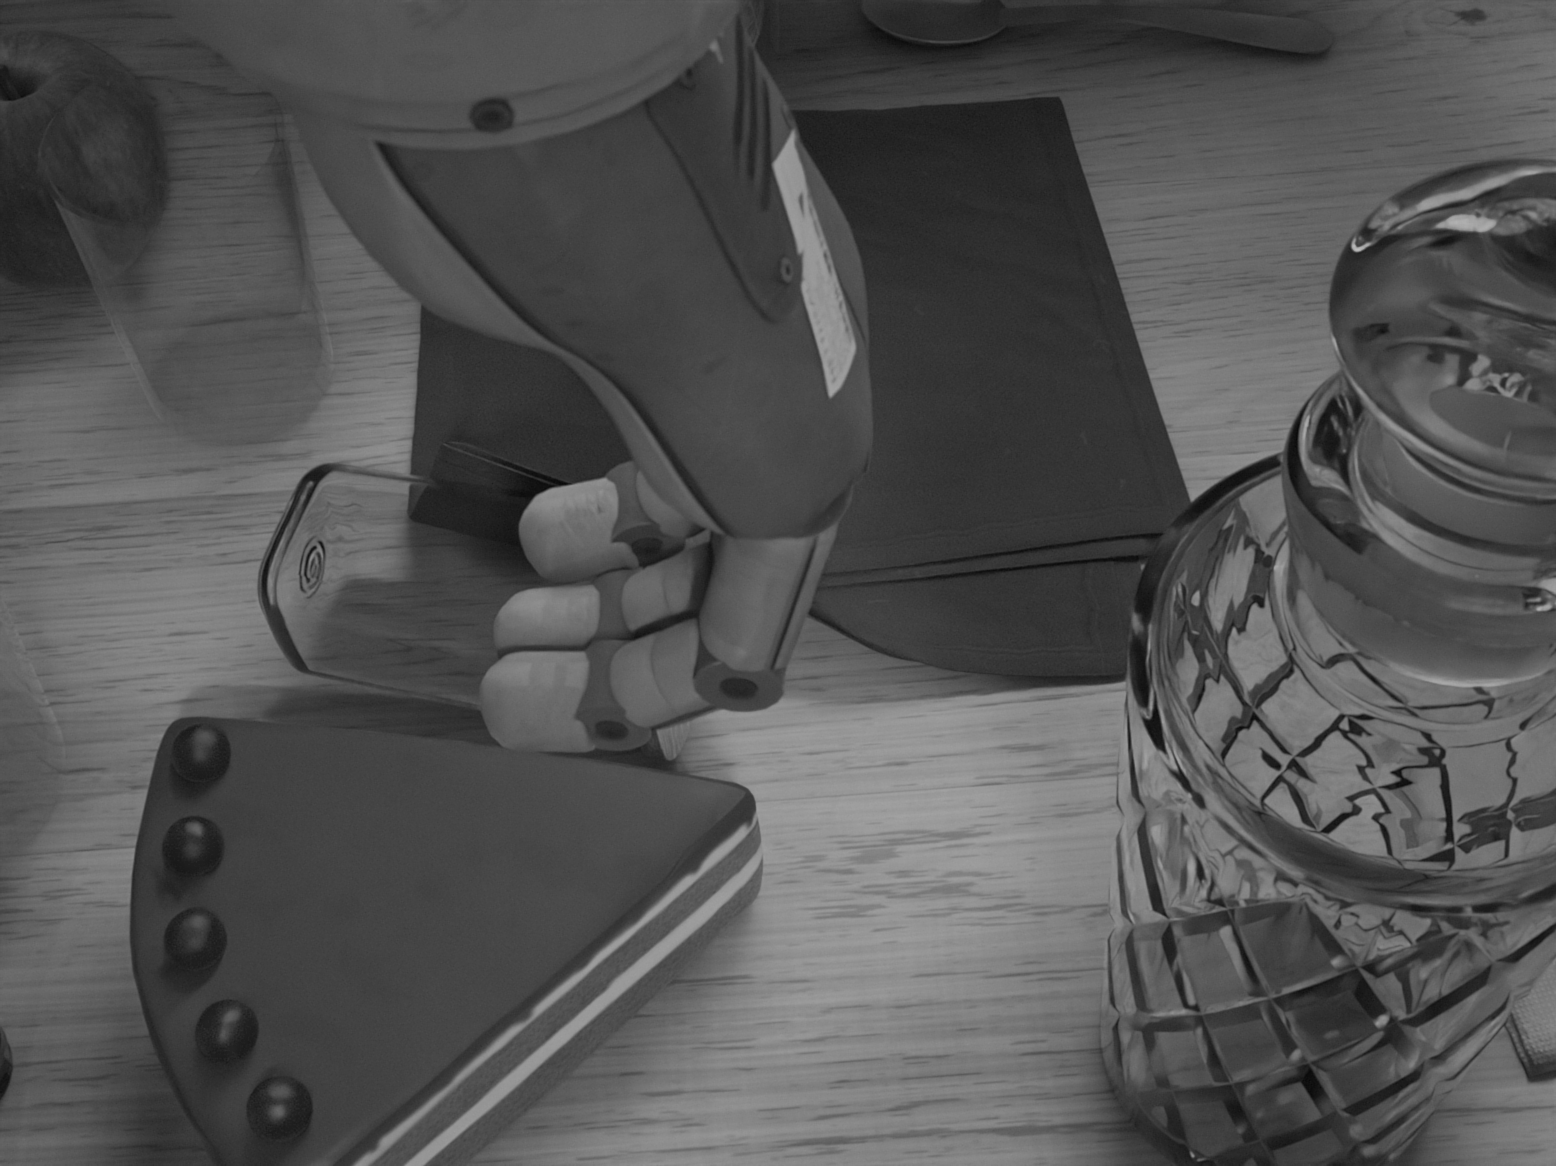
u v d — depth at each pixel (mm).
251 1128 436
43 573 581
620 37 192
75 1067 498
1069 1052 493
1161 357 615
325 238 652
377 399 614
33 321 635
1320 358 613
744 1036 498
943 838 526
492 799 478
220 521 590
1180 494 584
